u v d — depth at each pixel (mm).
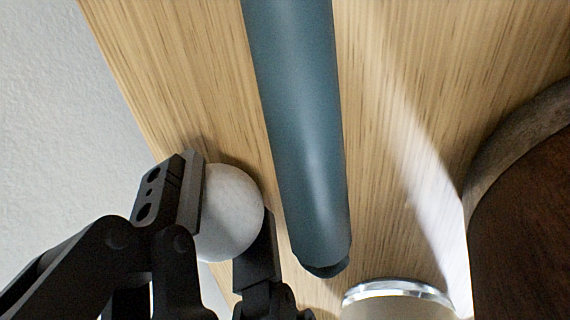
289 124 74
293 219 96
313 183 85
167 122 129
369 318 160
